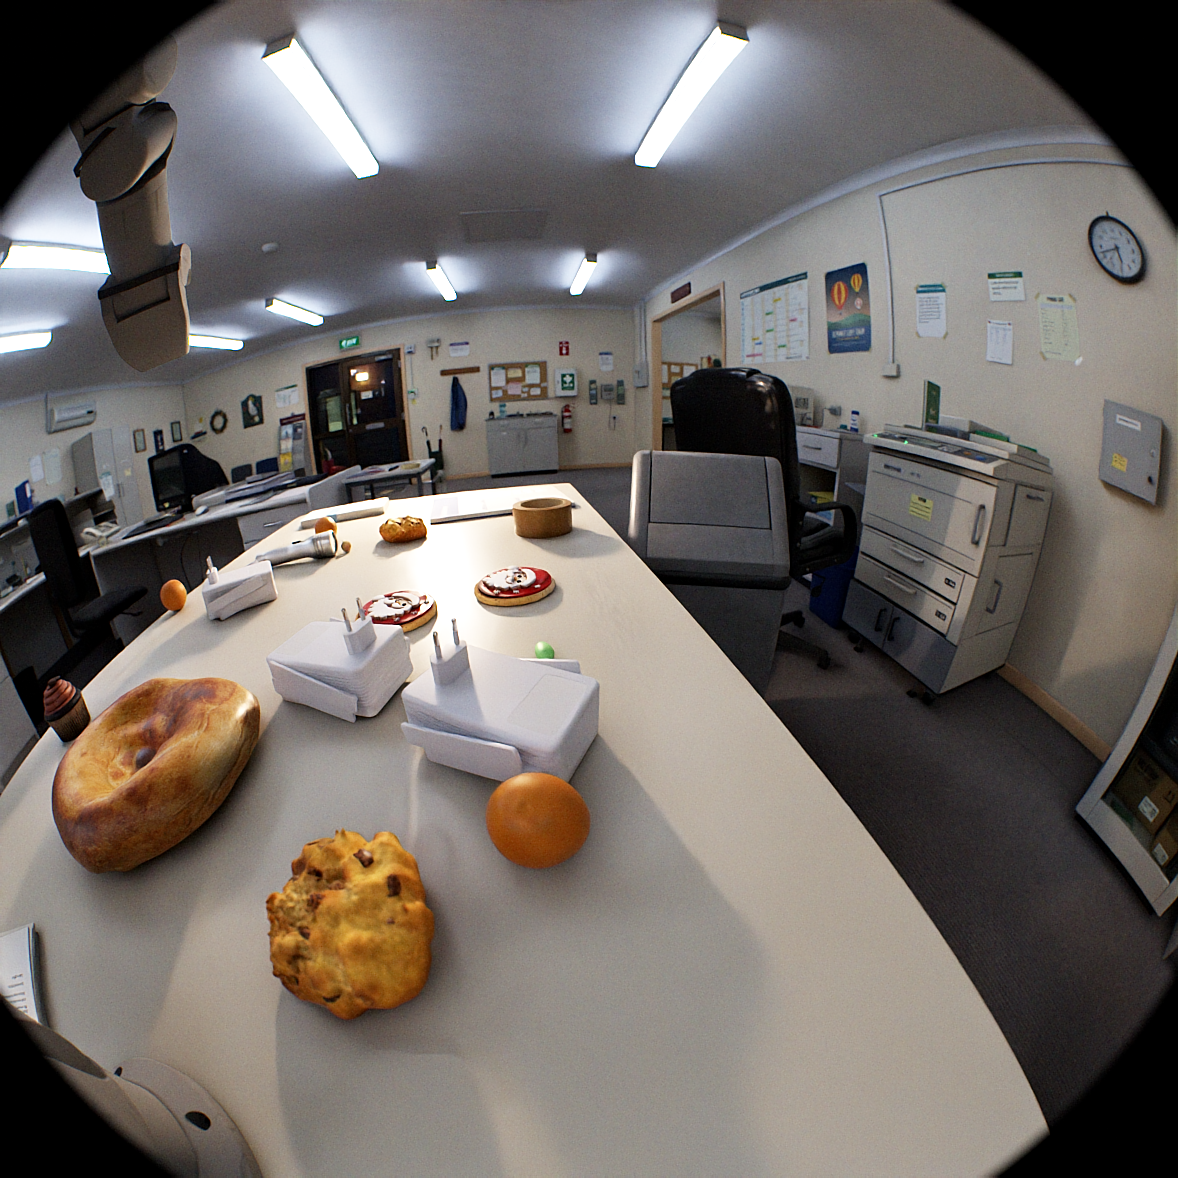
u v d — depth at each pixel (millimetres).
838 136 1005
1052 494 967
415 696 254
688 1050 106
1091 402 683
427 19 380
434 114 1051
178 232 1095
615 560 602
